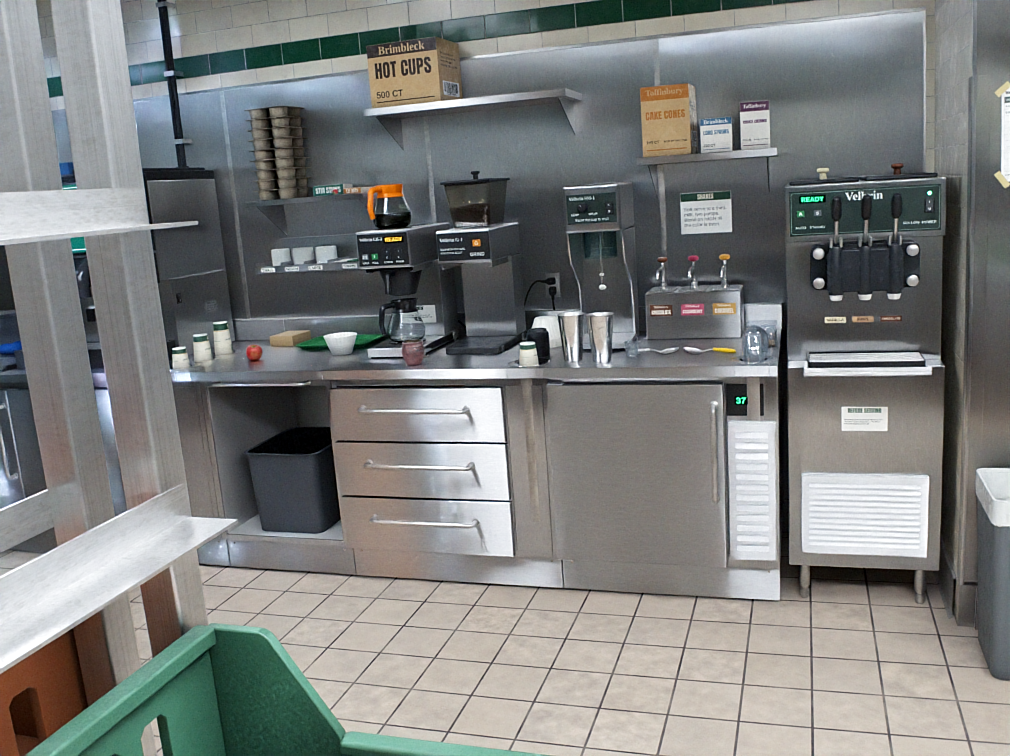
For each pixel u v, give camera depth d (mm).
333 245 4306
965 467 2992
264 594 3792
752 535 3313
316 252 4257
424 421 3577
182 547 478
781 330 3792
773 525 3274
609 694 2867
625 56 3835
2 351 4549
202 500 4014
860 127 3627
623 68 3847
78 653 546
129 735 458
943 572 3357
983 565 2851
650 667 3008
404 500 3677
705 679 2909
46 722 529
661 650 3112
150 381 496
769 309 3840
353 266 4128
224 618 3593
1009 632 2714
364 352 3995
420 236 3761
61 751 407
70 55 461
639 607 3439
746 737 2589
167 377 509
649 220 3949
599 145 3944
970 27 2753
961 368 3032
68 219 439
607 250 3754
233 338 4606
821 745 2523
